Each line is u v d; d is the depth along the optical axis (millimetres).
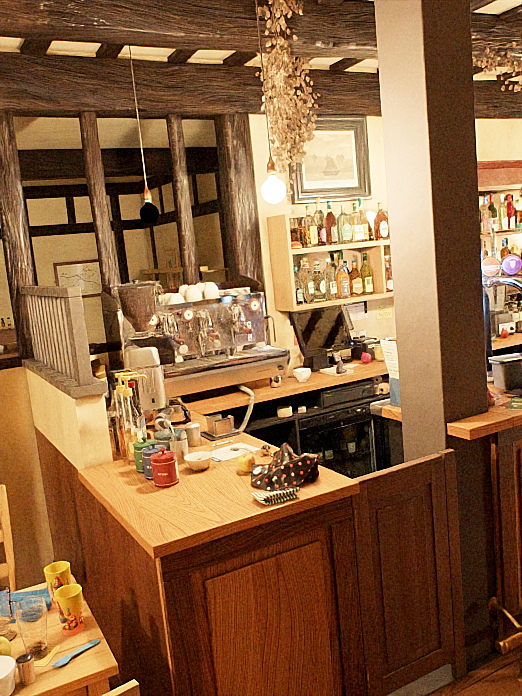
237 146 4168
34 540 3778
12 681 1707
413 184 2528
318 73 4391
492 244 3475
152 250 8654
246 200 4232
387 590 2466
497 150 5298
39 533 3788
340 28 3236
